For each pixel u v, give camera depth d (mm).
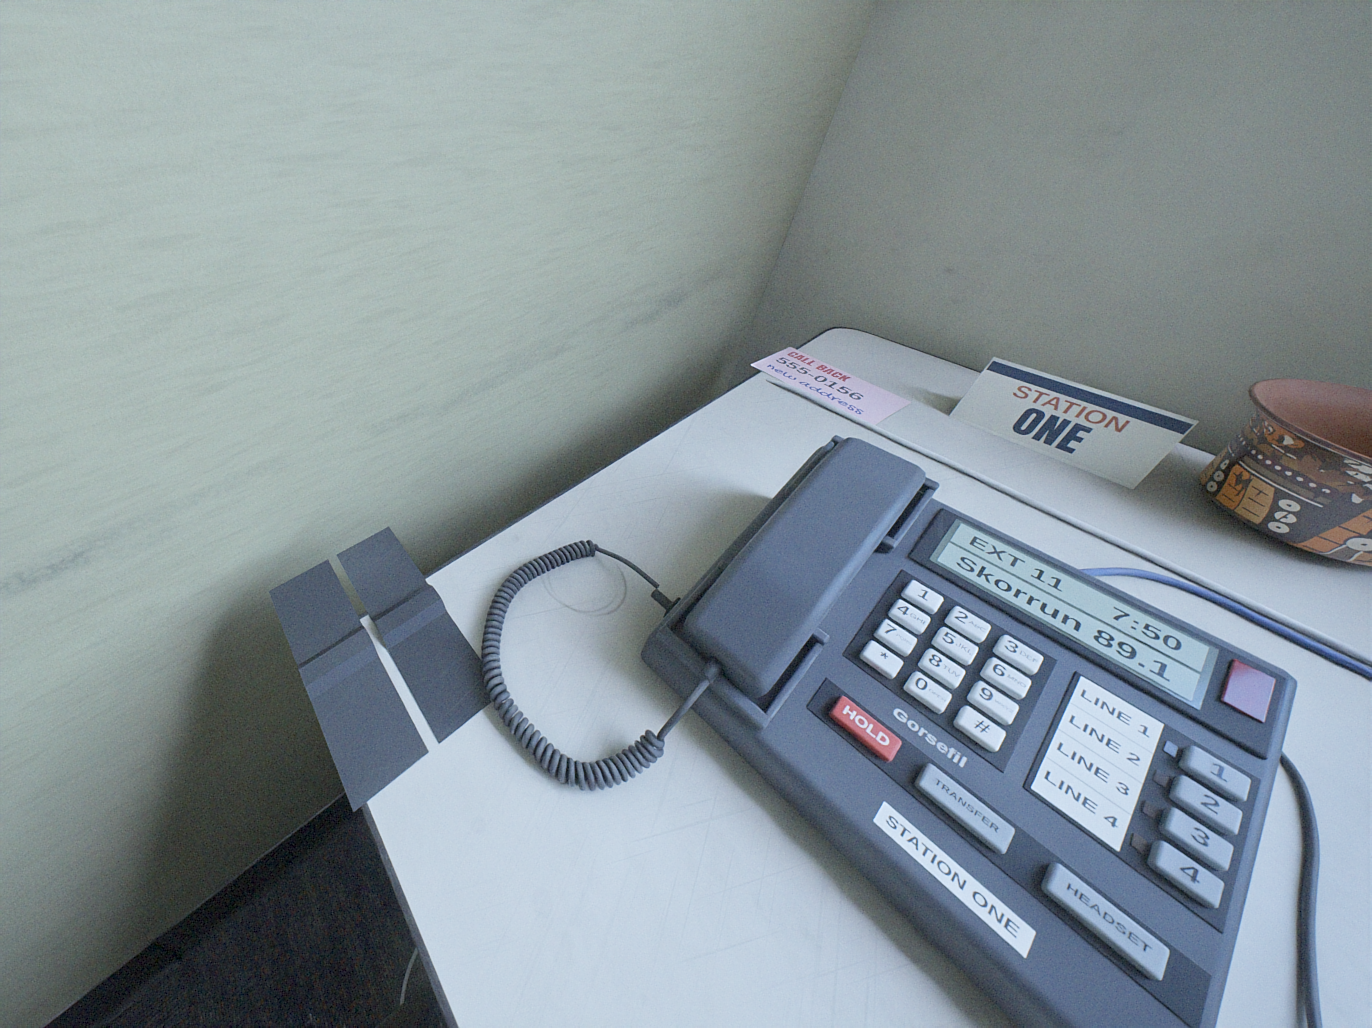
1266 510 356
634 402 679
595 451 684
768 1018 200
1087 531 376
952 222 551
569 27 343
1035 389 446
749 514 402
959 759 232
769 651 253
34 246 237
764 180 589
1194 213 424
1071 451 431
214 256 285
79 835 463
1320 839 236
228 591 419
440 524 553
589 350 553
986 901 201
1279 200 391
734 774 264
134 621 379
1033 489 412
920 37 525
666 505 412
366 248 337
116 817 481
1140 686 237
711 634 267
